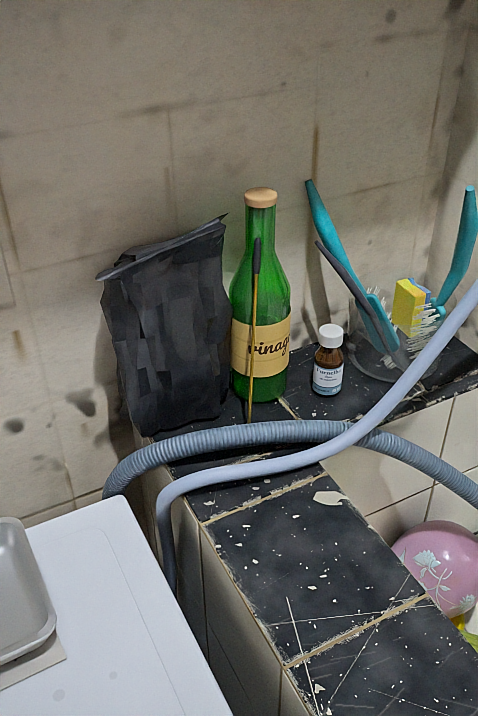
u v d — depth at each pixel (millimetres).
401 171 758
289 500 645
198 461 686
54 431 732
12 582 616
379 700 496
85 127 571
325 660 520
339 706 493
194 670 557
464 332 835
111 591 615
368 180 743
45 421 719
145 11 543
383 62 670
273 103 639
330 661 520
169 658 566
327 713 489
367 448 706
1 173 560
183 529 691
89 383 719
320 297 807
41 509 786
